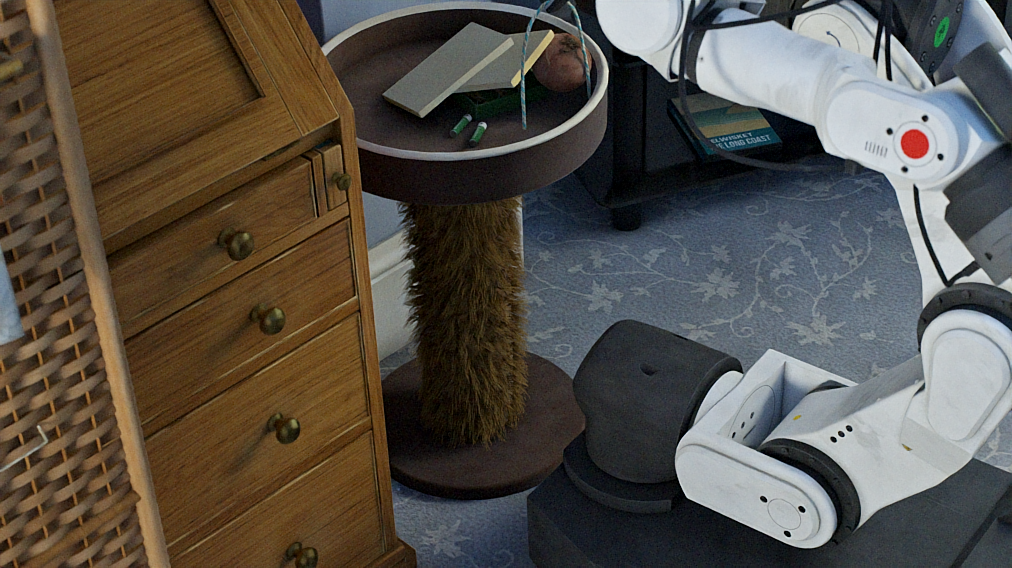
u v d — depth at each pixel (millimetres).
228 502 1990
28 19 1307
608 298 2838
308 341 1975
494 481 2484
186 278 1801
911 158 1358
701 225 2986
